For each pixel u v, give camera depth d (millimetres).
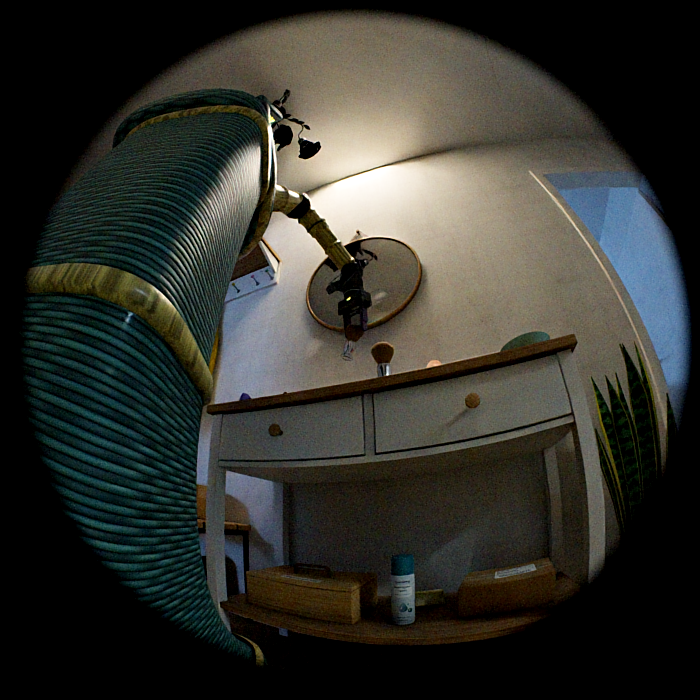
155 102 292
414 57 1116
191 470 218
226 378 1383
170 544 145
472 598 432
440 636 339
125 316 145
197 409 246
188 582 150
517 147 1502
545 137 1461
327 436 638
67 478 84
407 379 616
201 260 233
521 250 1123
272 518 961
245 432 720
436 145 1684
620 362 749
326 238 1006
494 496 752
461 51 1027
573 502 630
